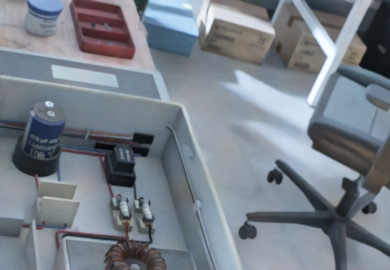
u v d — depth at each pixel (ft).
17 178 3.543
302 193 9.656
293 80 11.905
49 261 3.208
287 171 9.374
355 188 7.630
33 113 3.453
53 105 3.528
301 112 11.208
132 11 6.136
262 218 8.548
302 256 8.720
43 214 3.316
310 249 8.855
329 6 13.021
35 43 5.365
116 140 3.827
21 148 3.550
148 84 3.997
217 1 11.885
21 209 3.396
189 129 3.618
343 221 8.695
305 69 12.206
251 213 8.551
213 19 11.440
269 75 11.799
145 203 3.535
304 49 11.947
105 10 5.959
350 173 10.332
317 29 11.403
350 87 8.351
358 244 9.181
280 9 12.522
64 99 3.646
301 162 10.189
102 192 3.629
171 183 3.768
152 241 3.451
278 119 10.865
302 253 8.760
